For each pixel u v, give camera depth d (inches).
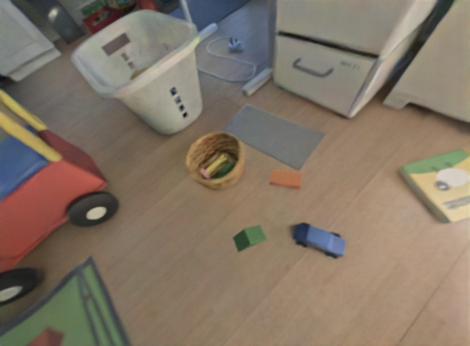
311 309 13.13
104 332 14.83
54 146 16.07
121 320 15.66
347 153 18.06
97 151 27.27
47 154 14.10
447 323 11.33
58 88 41.11
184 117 25.49
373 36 13.19
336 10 13.77
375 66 14.38
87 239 20.33
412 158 16.42
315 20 15.32
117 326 15.06
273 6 18.99
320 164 18.17
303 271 14.31
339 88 17.74
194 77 20.74
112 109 31.79
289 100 23.19
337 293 13.21
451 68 14.27
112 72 26.59
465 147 15.84
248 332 13.33
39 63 49.88
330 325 12.50
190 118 24.56
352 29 13.84
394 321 11.89
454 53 13.63
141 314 15.52
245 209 17.77
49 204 16.35
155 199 20.76
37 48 46.87
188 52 17.06
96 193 18.17
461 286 11.94
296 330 12.78
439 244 13.19
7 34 42.71
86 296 16.49
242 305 14.18
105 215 19.80
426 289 12.25
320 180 17.41
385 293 12.62
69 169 15.87
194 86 21.47
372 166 16.90
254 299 14.19
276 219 16.65
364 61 14.59
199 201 19.34
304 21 16.03
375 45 13.46
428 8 12.86
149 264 17.39
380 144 17.72
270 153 20.04
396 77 21.04
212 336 13.70
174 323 14.66
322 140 19.39
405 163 16.36
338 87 17.75
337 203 16.09
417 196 14.93
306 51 17.67
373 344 11.63
